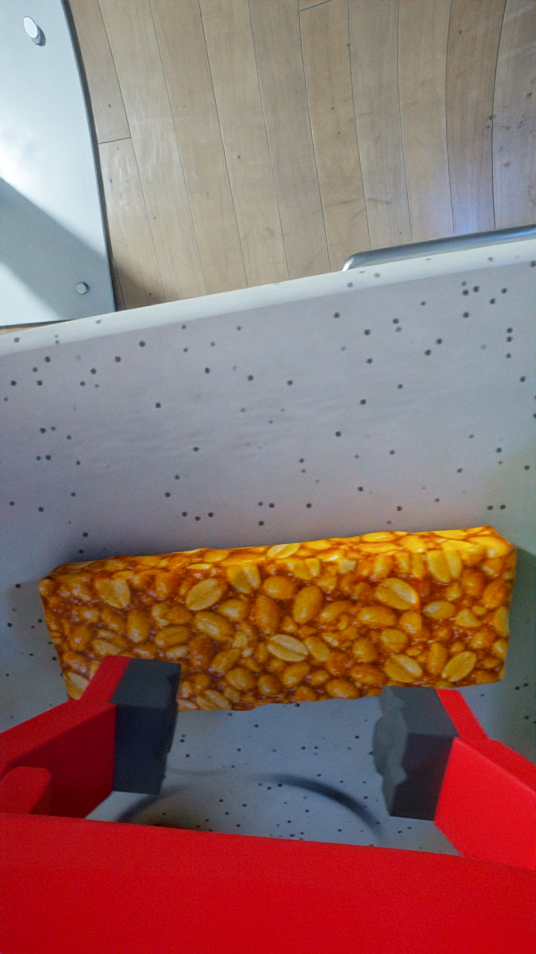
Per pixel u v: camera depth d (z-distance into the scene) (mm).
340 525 135
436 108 829
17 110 813
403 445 129
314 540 136
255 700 134
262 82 815
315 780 162
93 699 83
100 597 125
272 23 796
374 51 807
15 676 148
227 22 795
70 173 838
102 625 127
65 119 816
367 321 120
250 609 126
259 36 799
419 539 128
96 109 824
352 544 128
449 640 129
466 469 131
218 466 130
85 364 122
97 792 82
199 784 162
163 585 124
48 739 71
